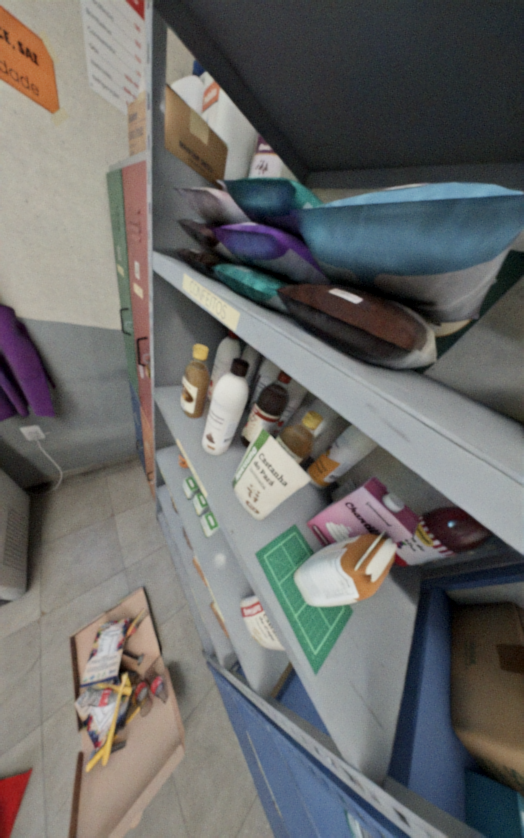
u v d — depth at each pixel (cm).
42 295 75.5
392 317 15.0
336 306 16.9
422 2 17.1
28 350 79.0
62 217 66.0
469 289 14.4
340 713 23.6
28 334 80.1
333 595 26.3
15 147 53.2
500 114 22.1
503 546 34.0
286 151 41.8
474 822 19.3
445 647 33.4
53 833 57.2
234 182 22.0
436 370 37.7
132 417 142.3
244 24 24.4
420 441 11.0
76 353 95.2
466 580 37.3
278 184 18.1
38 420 105.7
